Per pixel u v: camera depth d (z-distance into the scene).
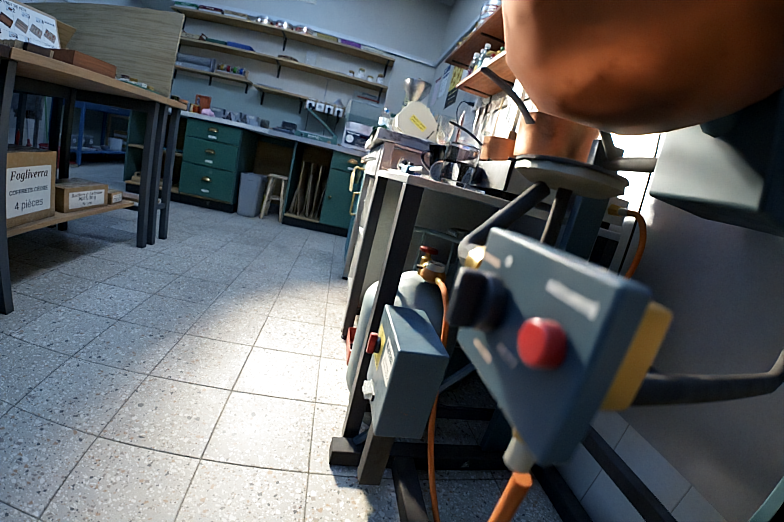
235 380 0.940
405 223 0.668
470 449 0.834
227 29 3.100
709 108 0.262
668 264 0.665
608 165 0.644
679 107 0.272
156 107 1.530
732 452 0.422
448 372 1.106
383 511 0.652
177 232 2.129
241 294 1.505
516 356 0.167
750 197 0.324
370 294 0.887
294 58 3.109
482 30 1.657
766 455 0.351
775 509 0.194
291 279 1.854
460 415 0.843
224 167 2.910
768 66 0.194
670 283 0.652
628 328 0.117
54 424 0.575
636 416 0.655
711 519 0.401
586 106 0.323
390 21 3.319
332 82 3.411
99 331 0.943
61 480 0.465
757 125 0.315
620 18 0.229
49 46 1.124
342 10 3.221
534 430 0.140
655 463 0.575
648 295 0.115
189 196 2.992
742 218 0.379
